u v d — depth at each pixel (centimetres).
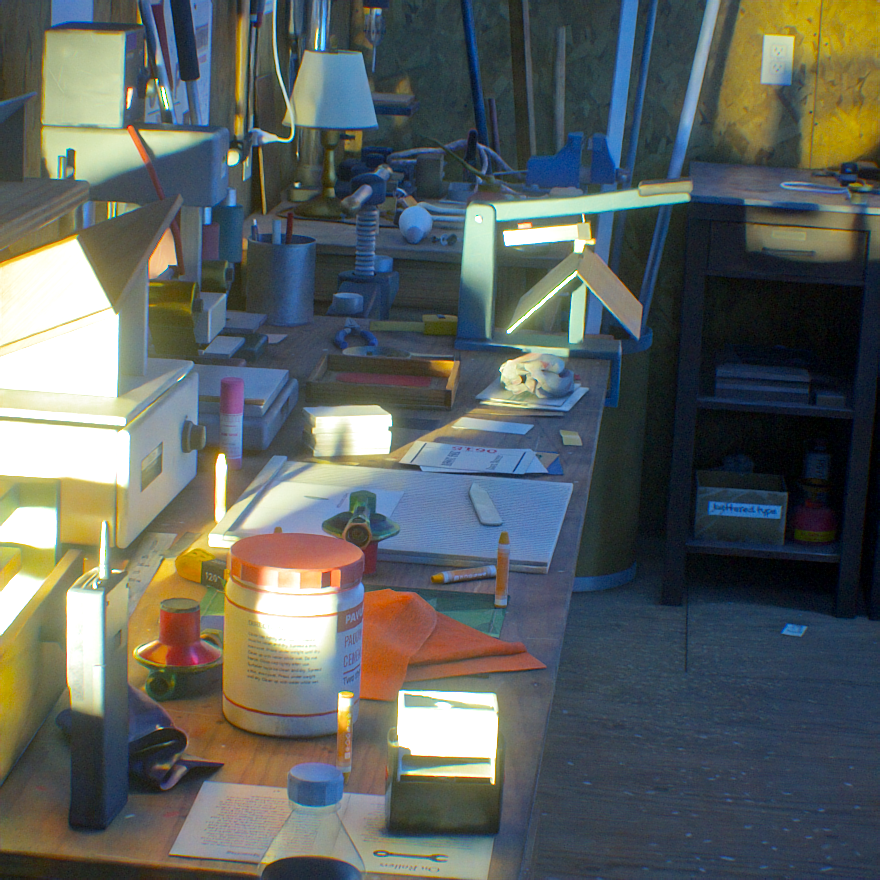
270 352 330.5
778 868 393.9
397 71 572.1
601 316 525.8
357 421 276.4
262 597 185.8
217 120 414.8
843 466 577.8
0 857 164.2
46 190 209.7
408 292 426.8
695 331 517.9
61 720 185.4
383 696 198.0
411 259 422.4
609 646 503.5
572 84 568.5
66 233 279.9
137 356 247.5
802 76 562.4
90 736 166.9
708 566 564.2
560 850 397.9
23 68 288.4
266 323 348.6
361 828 171.2
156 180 272.1
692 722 460.7
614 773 433.0
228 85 422.4
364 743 187.9
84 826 168.8
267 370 292.8
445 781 173.5
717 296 576.6
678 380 520.7
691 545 529.7
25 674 176.1
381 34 467.4
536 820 357.7
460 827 170.3
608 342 342.4
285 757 184.1
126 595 169.3
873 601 527.4
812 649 507.2
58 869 164.0
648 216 573.9
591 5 563.7
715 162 569.2
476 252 336.9
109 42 270.0
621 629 515.0
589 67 567.2
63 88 271.7
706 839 404.9
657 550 575.5
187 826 169.9
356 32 570.9
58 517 193.1
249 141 428.9
